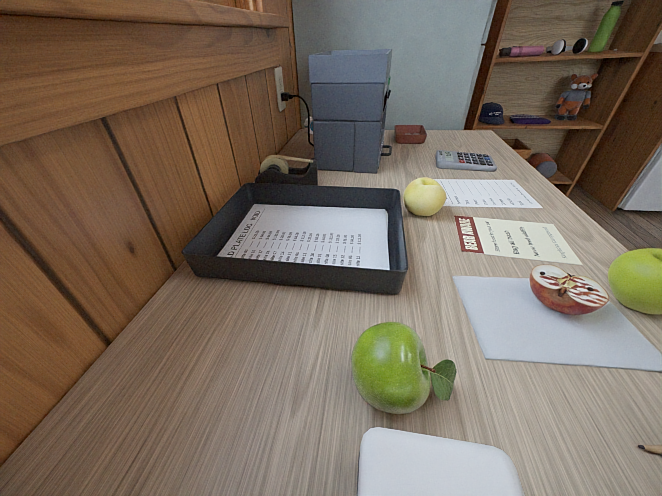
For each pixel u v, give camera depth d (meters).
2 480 0.243
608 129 2.075
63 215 0.290
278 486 0.232
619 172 1.954
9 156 0.245
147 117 0.385
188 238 0.489
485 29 0.916
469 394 0.286
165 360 0.326
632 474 0.235
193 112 0.480
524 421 0.266
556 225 0.525
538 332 0.339
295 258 0.457
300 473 0.239
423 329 0.350
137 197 0.377
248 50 0.628
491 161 0.754
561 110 1.991
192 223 0.497
